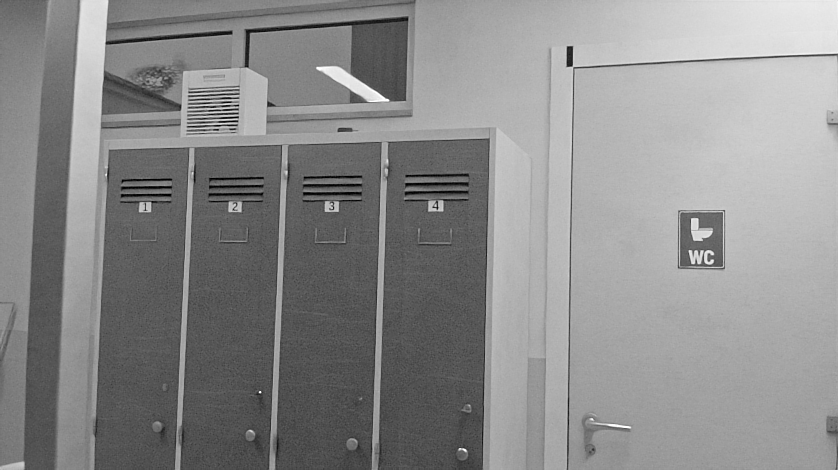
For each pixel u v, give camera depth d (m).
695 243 2.389
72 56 1.117
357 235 2.181
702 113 2.411
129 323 2.381
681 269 2.398
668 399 2.383
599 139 2.498
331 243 2.202
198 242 2.329
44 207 1.113
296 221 2.239
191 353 2.310
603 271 2.466
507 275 2.221
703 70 2.419
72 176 1.111
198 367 2.300
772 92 2.355
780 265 2.316
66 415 1.099
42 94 1.128
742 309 2.339
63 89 1.117
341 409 2.159
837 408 2.241
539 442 2.488
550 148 2.536
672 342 2.391
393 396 2.117
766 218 2.336
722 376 2.342
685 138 2.421
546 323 2.501
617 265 2.454
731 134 2.382
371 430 2.129
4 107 3.228
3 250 3.177
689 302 2.384
